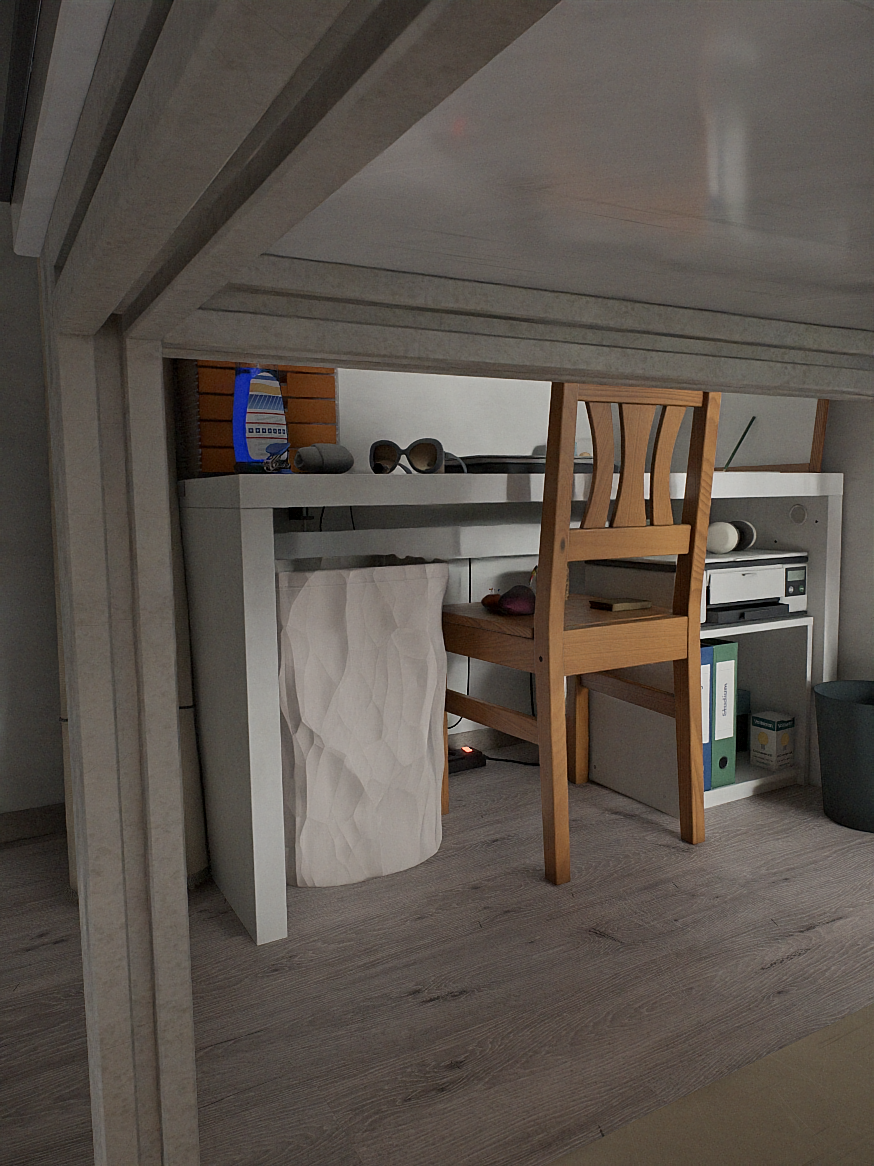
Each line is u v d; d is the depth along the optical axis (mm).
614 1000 1151
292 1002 1159
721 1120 615
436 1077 1005
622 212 344
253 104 151
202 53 134
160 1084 400
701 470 1573
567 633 1484
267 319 395
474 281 449
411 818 1568
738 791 1891
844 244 395
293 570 1759
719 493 1723
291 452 1578
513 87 237
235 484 1254
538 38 212
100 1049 384
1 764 1720
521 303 463
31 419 1698
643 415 1500
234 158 199
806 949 1271
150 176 183
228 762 1390
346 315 424
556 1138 907
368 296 419
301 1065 1030
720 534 1902
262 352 406
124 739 388
